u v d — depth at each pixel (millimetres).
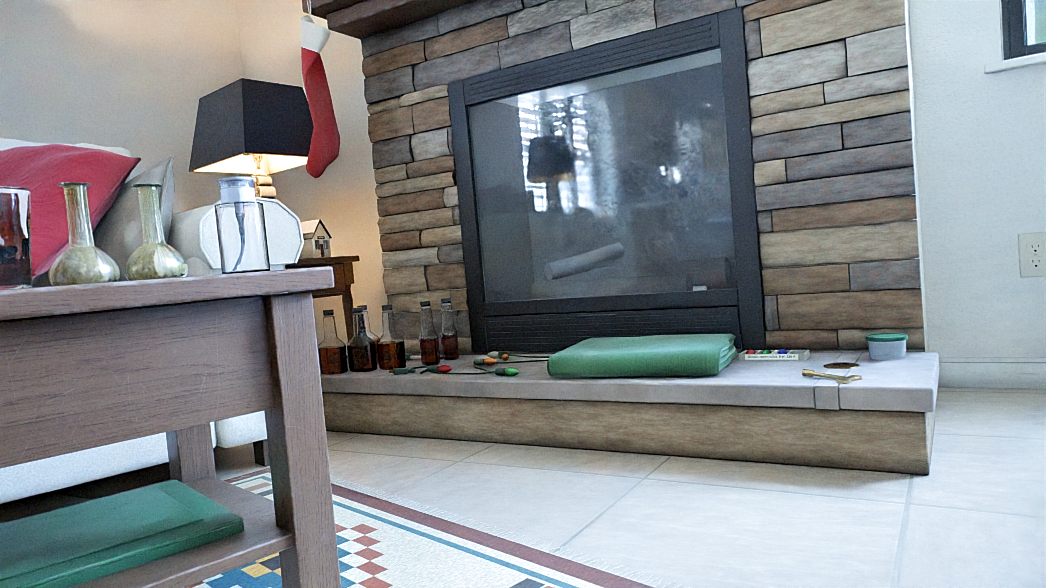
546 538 1141
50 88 2630
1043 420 1568
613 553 1062
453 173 2258
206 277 799
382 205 2410
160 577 794
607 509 1246
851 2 1626
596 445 1618
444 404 1839
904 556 975
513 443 1737
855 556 987
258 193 2664
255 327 877
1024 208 1840
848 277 1676
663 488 1330
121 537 875
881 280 1639
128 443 1504
